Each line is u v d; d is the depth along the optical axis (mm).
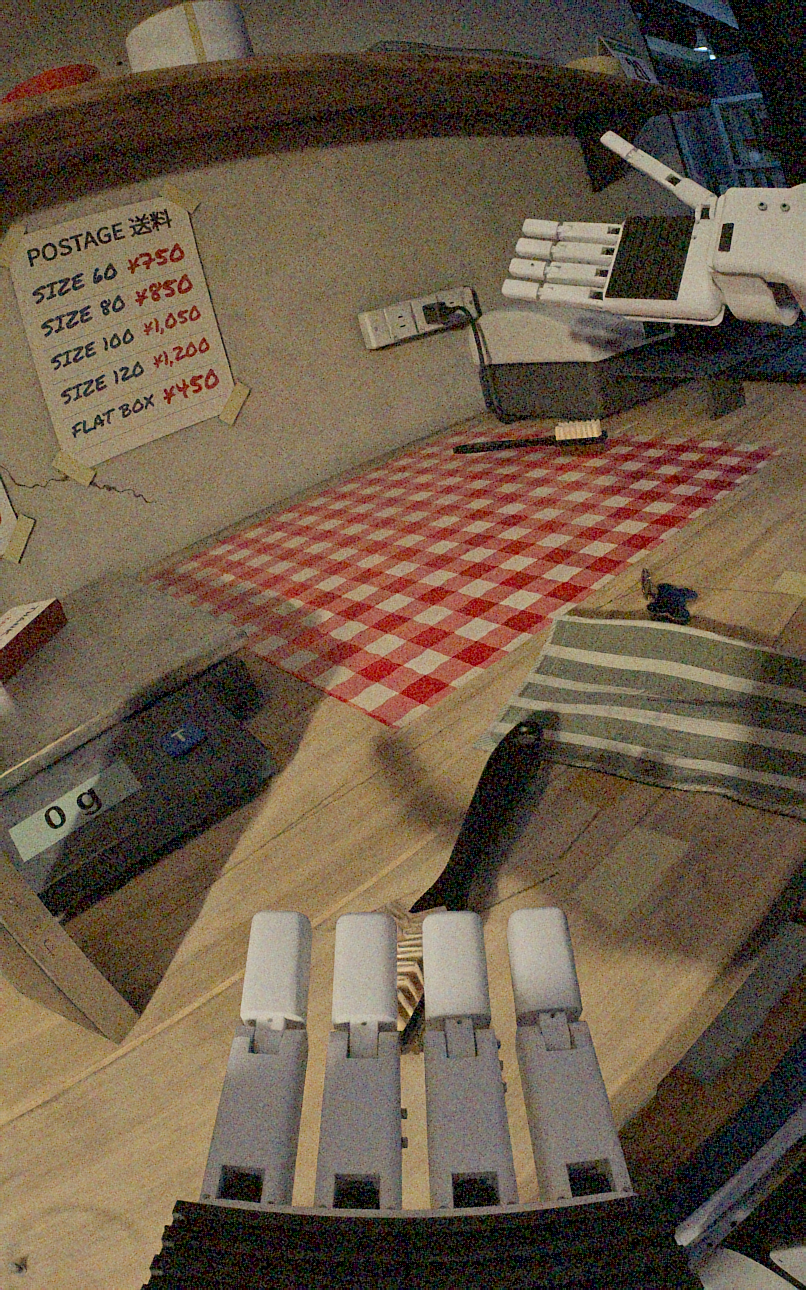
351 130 767
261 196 726
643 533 517
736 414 744
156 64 485
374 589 544
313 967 254
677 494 568
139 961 270
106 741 370
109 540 727
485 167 912
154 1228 156
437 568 550
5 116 373
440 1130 108
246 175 706
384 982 144
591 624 385
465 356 973
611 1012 207
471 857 264
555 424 853
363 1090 118
